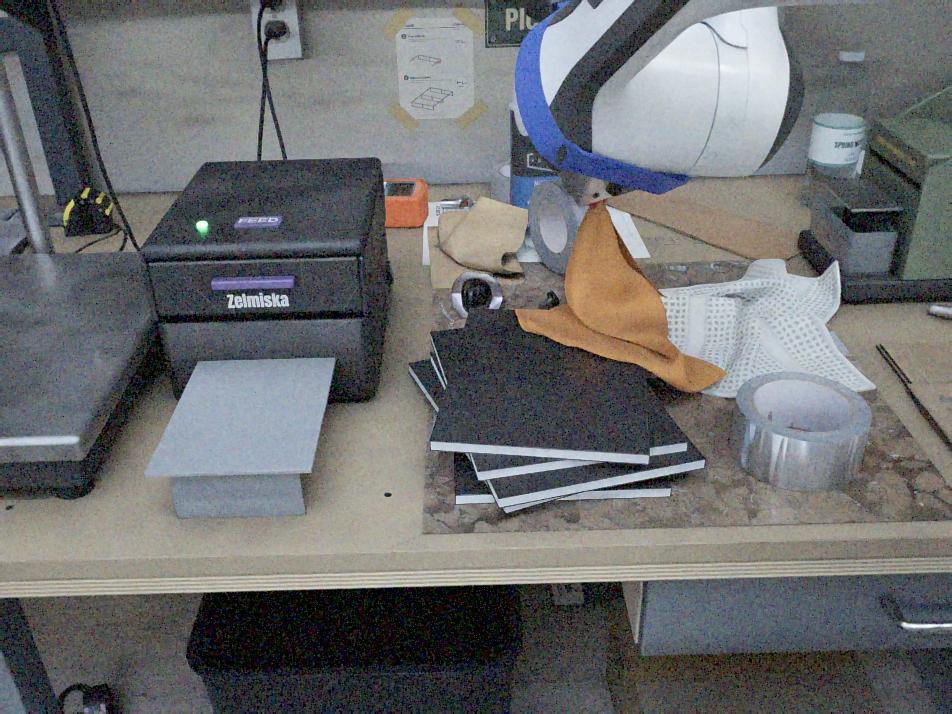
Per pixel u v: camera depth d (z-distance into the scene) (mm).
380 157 1351
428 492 727
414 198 1189
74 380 757
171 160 1350
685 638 783
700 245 1138
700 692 1195
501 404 751
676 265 1086
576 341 827
